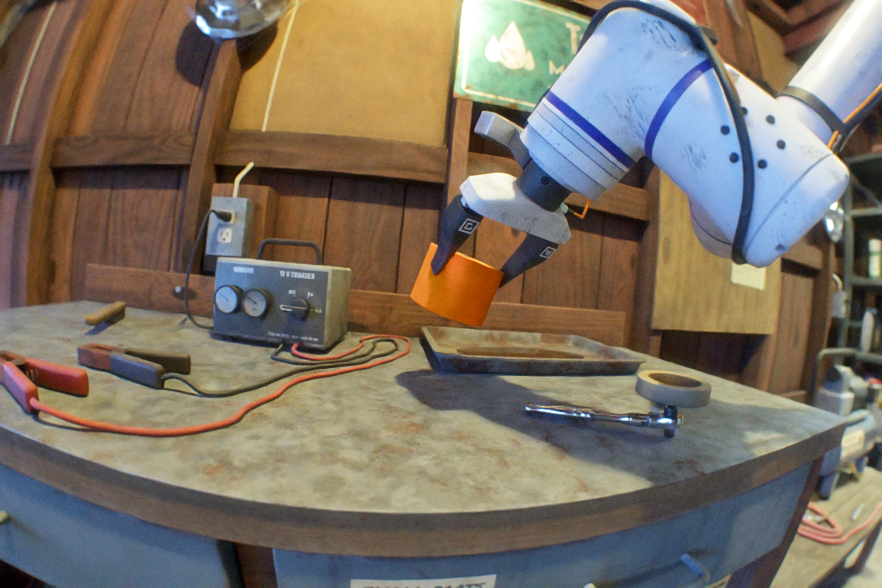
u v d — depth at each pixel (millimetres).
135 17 681
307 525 172
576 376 530
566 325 821
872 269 1004
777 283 986
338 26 795
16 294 650
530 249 390
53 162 626
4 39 546
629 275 975
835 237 1074
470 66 775
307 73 790
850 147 1236
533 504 195
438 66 846
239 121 767
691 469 228
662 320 884
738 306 944
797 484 267
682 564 233
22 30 570
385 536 180
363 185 839
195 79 742
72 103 650
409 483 211
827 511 613
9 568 349
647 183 946
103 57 671
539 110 276
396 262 861
